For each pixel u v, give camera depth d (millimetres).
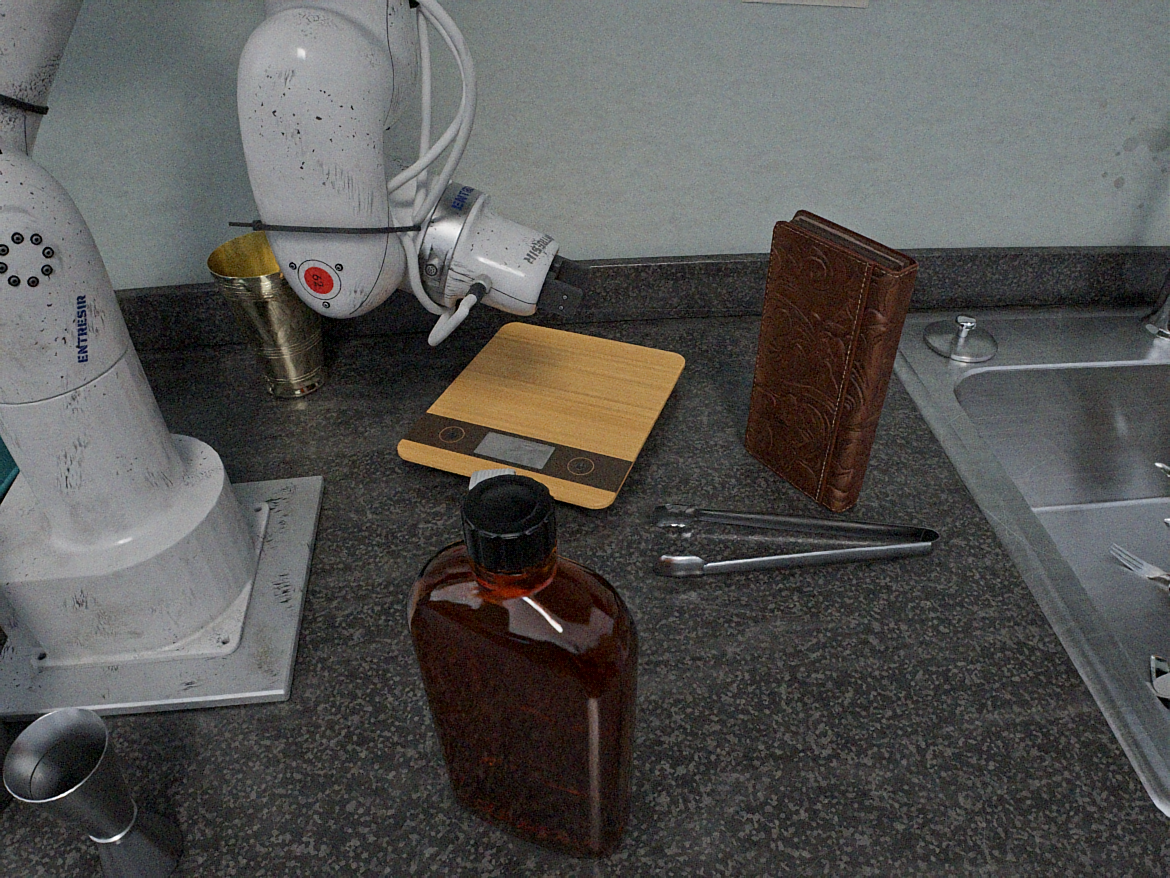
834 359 509
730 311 775
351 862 385
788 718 445
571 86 650
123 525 432
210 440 641
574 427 615
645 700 456
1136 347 733
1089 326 762
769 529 559
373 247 449
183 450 497
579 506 579
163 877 373
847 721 443
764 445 601
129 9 578
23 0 389
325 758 428
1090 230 768
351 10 406
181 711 450
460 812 405
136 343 742
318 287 460
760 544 548
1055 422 747
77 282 361
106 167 654
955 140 701
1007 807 400
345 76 396
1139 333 753
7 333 346
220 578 474
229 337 748
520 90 648
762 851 388
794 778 417
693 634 491
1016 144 707
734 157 699
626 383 659
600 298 755
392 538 556
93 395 388
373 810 406
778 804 406
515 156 683
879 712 446
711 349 735
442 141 449
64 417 383
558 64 638
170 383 705
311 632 494
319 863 384
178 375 715
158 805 405
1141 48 654
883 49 647
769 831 395
